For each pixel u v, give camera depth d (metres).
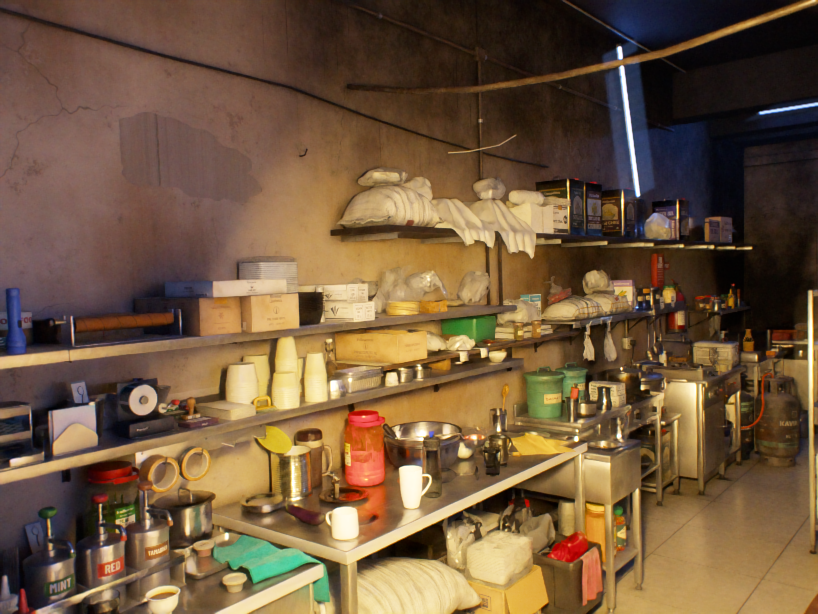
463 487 2.865
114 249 2.390
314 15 3.083
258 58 2.850
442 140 3.776
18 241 2.160
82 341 2.117
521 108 4.436
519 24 4.407
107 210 2.371
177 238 2.572
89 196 2.325
